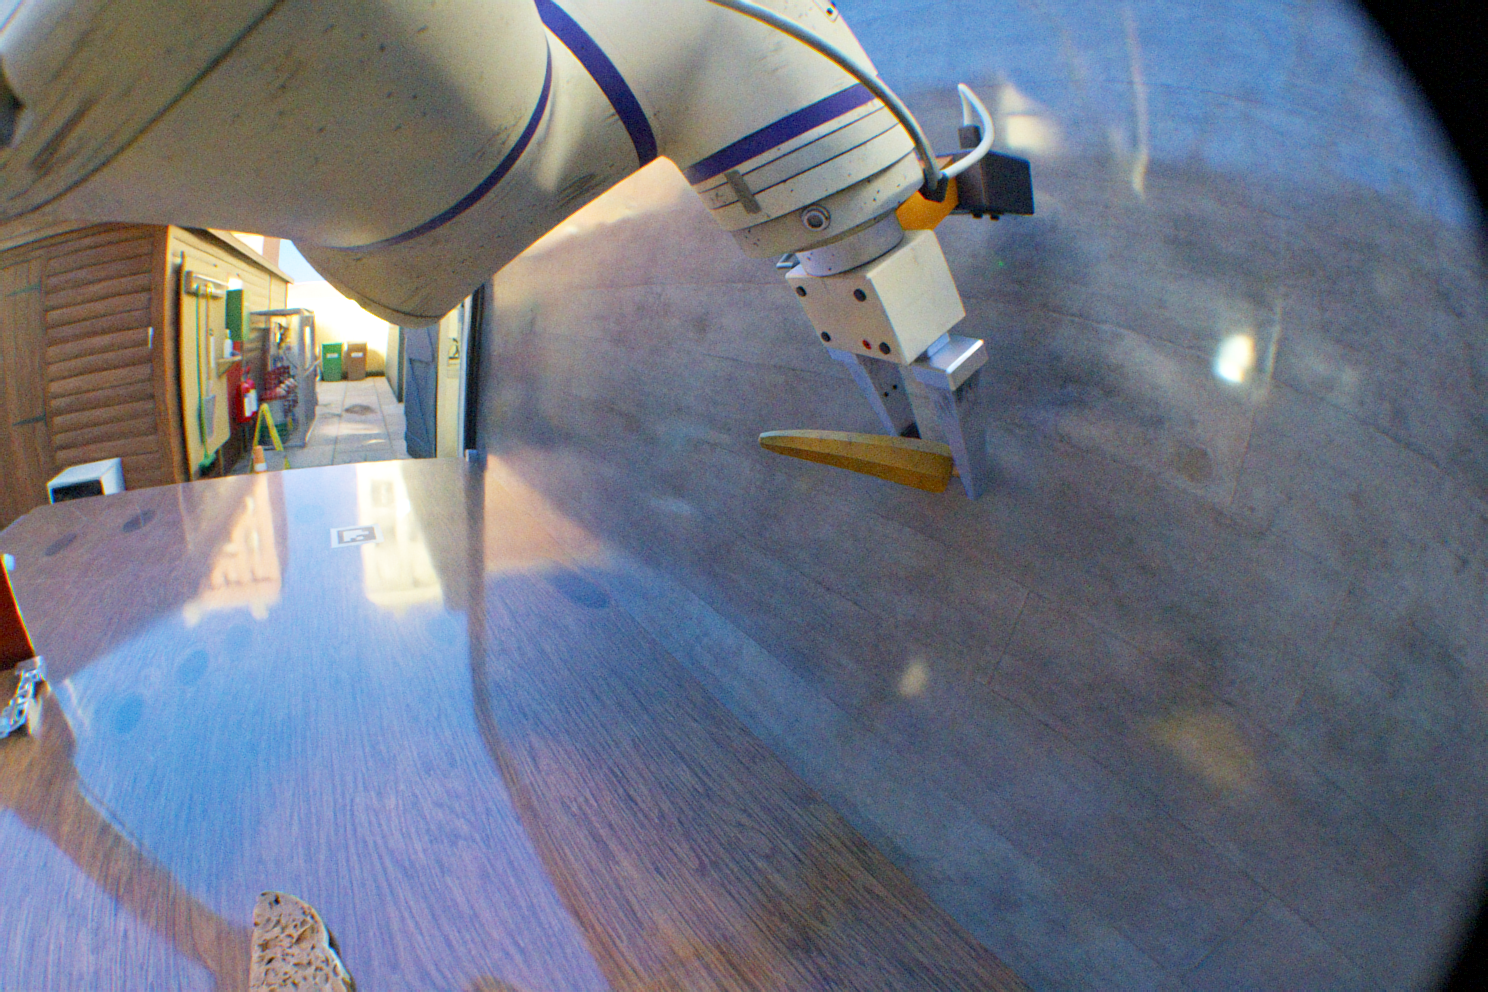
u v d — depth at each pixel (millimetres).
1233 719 148
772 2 107
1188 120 101
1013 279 240
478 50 64
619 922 314
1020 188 177
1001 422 270
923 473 276
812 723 445
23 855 188
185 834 289
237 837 306
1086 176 174
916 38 223
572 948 291
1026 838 263
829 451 298
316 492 1039
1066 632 246
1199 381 156
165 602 571
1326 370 85
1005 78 187
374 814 366
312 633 577
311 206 77
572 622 682
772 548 469
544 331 879
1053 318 225
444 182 99
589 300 719
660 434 604
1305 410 102
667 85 133
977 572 299
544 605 714
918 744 347
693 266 507
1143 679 201
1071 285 208
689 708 547
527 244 187
